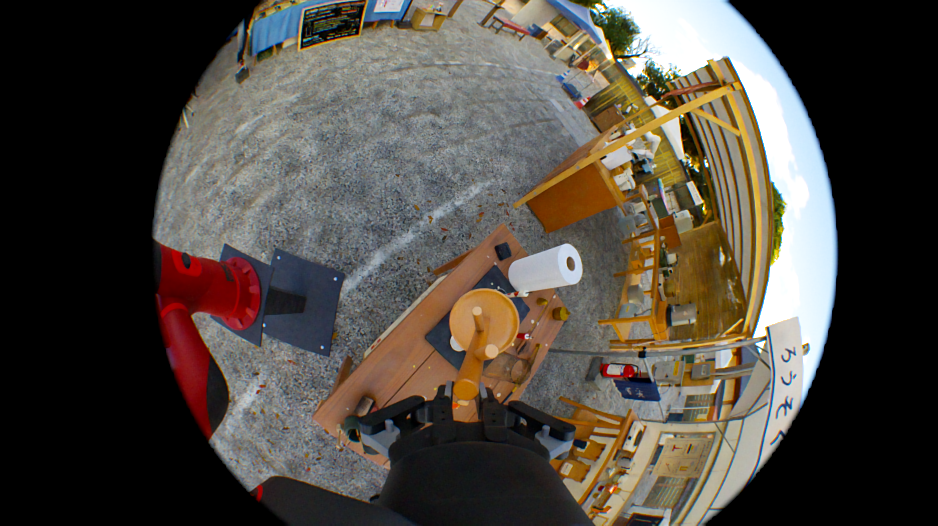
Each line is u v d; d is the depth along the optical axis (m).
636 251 2.939
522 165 2.243
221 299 0.165
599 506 0.681
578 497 0.951
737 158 0.830
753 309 0.916
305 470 0.413
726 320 1.283
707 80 0.628
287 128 0.893
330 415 0.324
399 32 1.724
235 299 0.220
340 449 0.674
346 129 1.203
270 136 0.795
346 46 1.225
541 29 5.037
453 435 0.078
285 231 0.871
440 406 0.111
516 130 2.395
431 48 1.996
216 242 0.483
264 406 0.468
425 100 1.709
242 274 0.276
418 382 0.496
